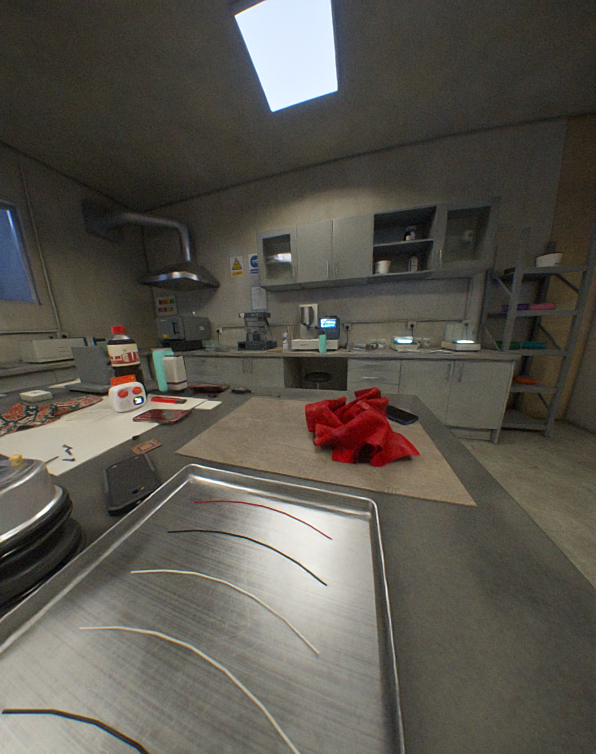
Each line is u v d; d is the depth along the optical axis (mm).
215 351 2236
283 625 143
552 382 1961
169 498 264
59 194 1996
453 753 89
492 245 1611
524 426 1759
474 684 111
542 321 1874
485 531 209
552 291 1800
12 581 151
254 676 119
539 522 962
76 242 2168
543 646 123
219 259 2657
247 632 140
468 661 121
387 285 2188
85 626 140
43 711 100
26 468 168
